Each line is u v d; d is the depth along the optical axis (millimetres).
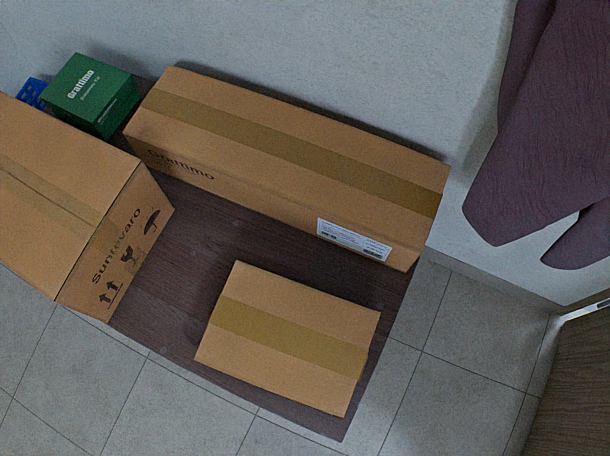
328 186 729
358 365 648
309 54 704
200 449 1066
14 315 1177
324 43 665
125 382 1122
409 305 1201
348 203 719
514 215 580
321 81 756
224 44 772
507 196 575
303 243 820
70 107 832
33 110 692
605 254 578
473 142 718
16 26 1022
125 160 654
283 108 781
